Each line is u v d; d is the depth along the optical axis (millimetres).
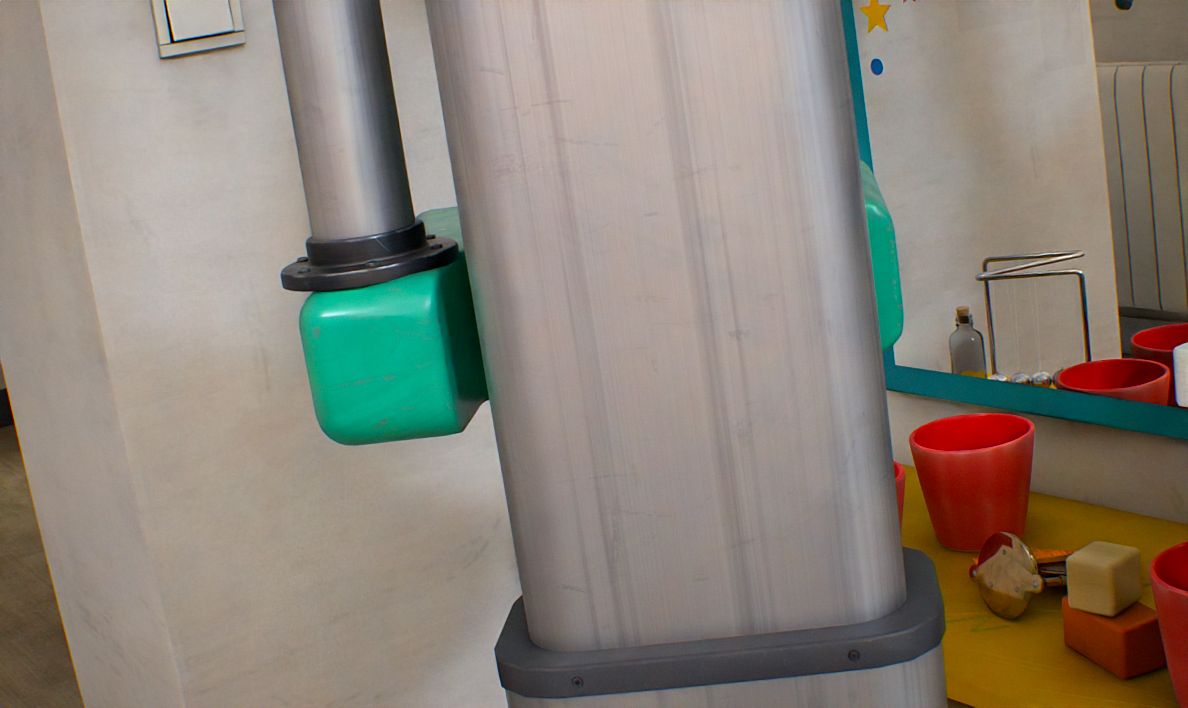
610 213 723
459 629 1654
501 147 721
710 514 750
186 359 1463
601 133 715
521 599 850
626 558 759
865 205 813
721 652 748
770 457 741
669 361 735
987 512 1367
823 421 734
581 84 711
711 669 749
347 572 1576
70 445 1602
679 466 746
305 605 1553
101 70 1391
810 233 716
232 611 1510
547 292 734
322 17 773
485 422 1649
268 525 1524
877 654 739
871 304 738
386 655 1609
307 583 1552
